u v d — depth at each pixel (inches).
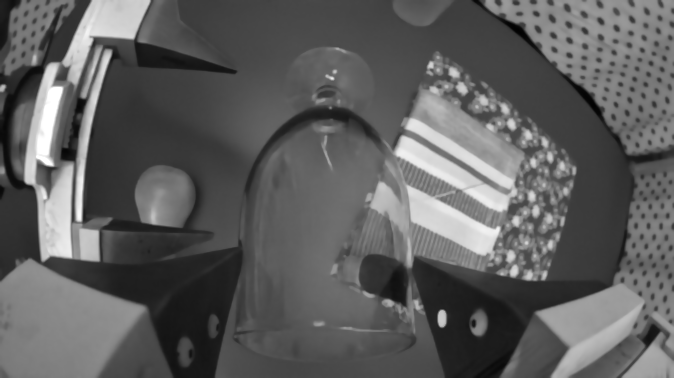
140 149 11.30
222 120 11.95
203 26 11.97
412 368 12.55
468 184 12.96
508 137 13.88
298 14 12.68
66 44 10.31
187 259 2.53
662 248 10.74
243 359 11.47
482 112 13.71
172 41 4.14
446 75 13.53
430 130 12.55
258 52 12.31
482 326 1.99
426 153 12.61
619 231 15.61
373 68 13.02
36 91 2.23
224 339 11.42
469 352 2.13
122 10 3.20
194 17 11.91
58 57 10.18
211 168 11.79
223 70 5.35
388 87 13.07
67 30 10.26
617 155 15.95
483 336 1.98
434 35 13.64
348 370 12.12
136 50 3.95
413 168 12.46
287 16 12.60
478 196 12.95
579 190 14.72
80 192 3.61
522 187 13.85
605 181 15.38
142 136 11.34
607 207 15.31
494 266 13.37
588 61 12.42
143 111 11.38
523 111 14.22
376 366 12.31
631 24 6.58
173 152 11.56
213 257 2.81
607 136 15.77
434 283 3.14
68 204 3.33
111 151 11.02
